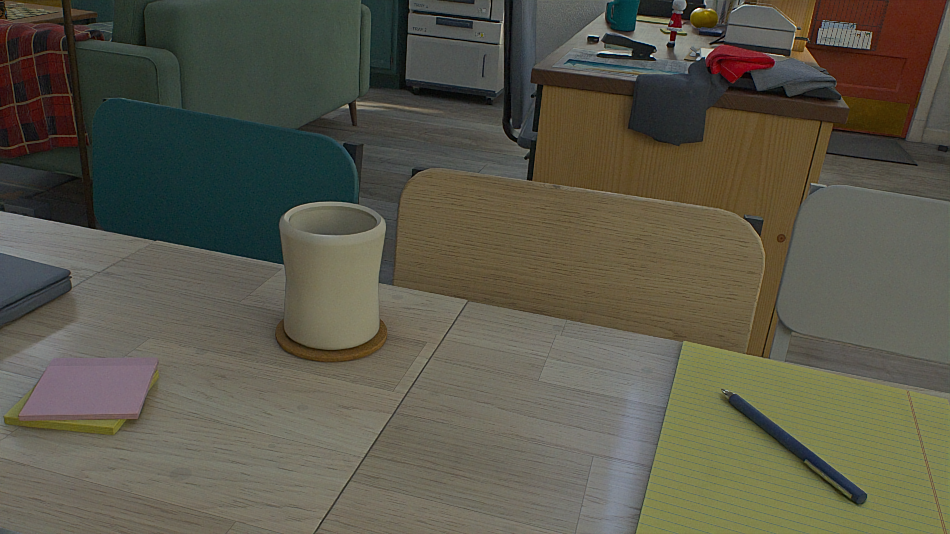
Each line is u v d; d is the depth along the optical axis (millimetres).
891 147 4705
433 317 757
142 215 1173
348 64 3895
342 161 1044
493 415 619
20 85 2631
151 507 500
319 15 3503
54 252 822
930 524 534
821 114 1795
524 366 689
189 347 675
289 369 656
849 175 4116
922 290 1020
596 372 689
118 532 479
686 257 916
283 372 651
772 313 2016
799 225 1045
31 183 3104
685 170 1929
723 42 2587
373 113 4531
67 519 486
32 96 2638
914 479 577
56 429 563
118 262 812
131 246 850
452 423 605
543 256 953
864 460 593
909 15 4691
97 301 735
